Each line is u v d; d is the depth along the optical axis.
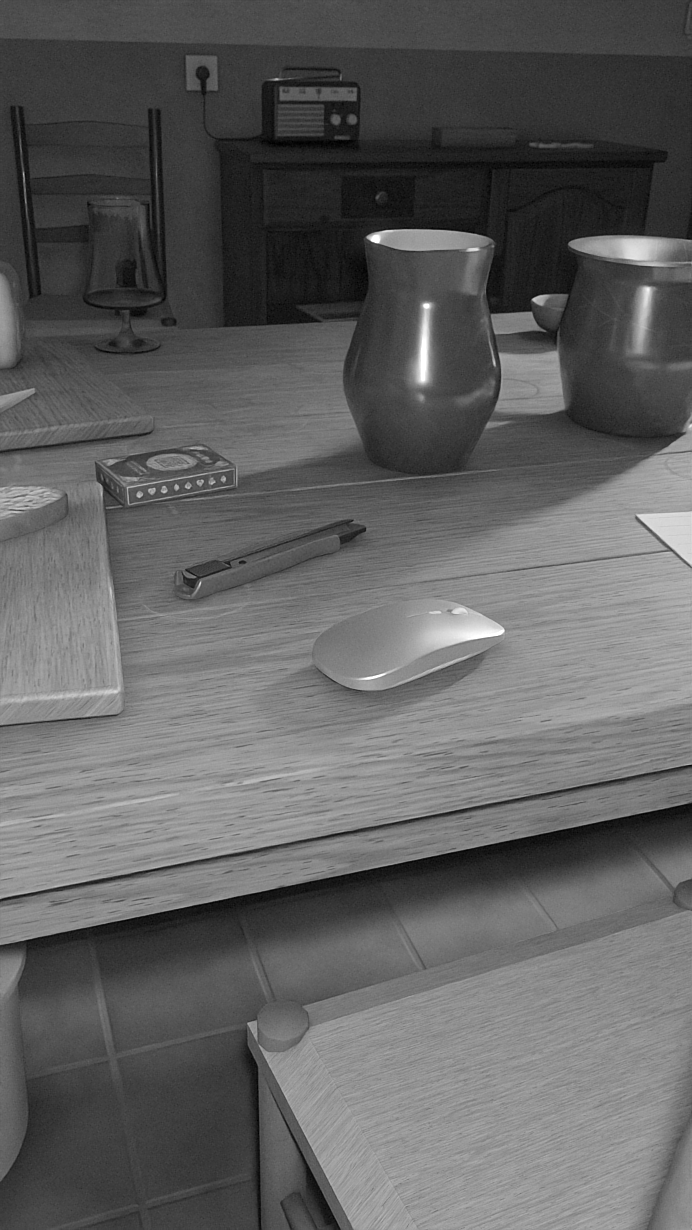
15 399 0.974
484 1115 0.727
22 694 0.549
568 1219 0.664
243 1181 1.178
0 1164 1.155
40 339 1.257
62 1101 1.261
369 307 0.854
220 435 0.970
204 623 0.658
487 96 3.242
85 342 1.250
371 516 0.814
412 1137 0.711
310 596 0.698
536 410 1.060
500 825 0.690
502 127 3.095
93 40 2.856
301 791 0.533
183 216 3.115
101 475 0.843
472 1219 0.663
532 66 3.246
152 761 0.532
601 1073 0.759
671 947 0.867
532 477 0.896
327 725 0.564
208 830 0.525
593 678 0.612
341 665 0.591
